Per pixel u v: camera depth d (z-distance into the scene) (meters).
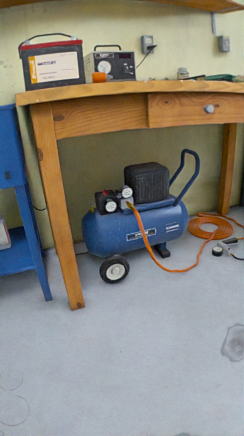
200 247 1.525
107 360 0.922
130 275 1.355
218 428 0.638
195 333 0.996
